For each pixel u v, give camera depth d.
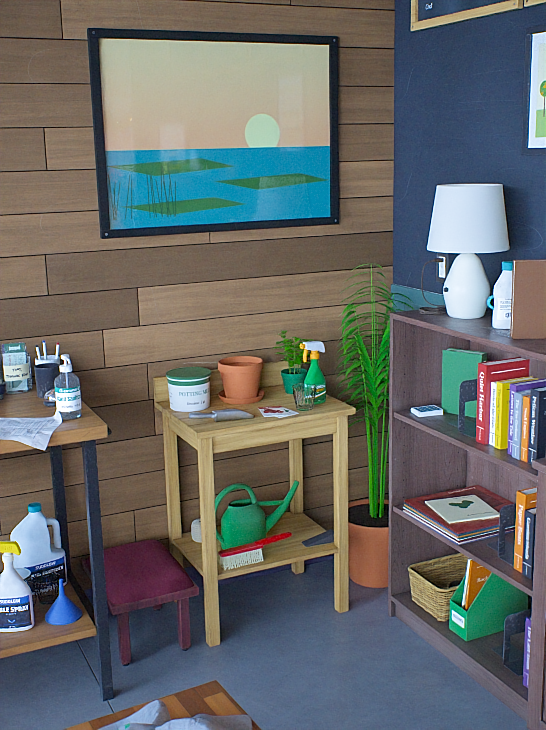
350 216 3.564
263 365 3.508
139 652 3.156
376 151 3.557
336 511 3.316
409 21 3.394
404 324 3.125
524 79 2.853
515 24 2.886
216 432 3.006
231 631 3.280
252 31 3.250
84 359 3.222
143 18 3.079
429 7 3.258
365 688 2.917
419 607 3.240
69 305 3.162
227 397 3.336
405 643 3.175
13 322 3.092
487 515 3.023
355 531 3.513
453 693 2.880
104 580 2.797
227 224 3.324
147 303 3.280
